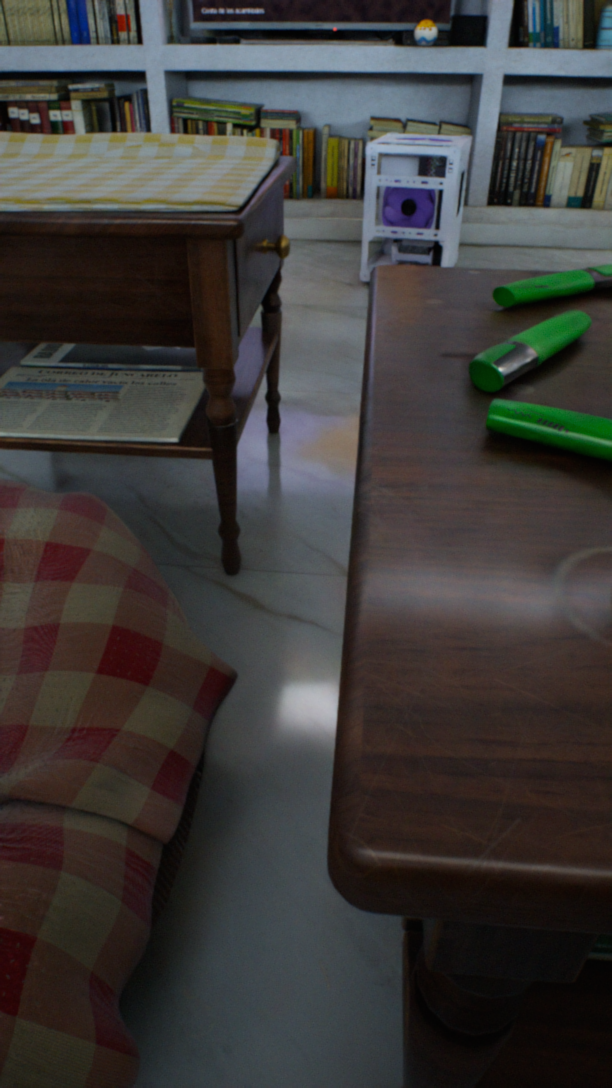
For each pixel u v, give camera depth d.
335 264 2.281
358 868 0.158
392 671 0.202
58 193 0.715
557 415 0.307
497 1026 0.274
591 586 0.234
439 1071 0.307
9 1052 0.355
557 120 2.323
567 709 0.190
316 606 0.875
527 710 0.190
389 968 0.528
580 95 2.516
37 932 0.397
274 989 0.515
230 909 0.564
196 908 0.564
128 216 0.657
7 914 0.396
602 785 0.170
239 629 0.839
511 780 0.172
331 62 2.270
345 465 1.172
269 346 1.101
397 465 0.302
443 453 0.311
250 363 1.041
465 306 0.492
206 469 1.158
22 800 0.504
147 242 0.695
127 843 0.485
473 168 2.407
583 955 0.225
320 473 1.149
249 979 0.521
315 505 1.069
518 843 0.158
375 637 0.213
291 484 1.120
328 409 1.354
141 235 0.663
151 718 0.561
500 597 0.229
